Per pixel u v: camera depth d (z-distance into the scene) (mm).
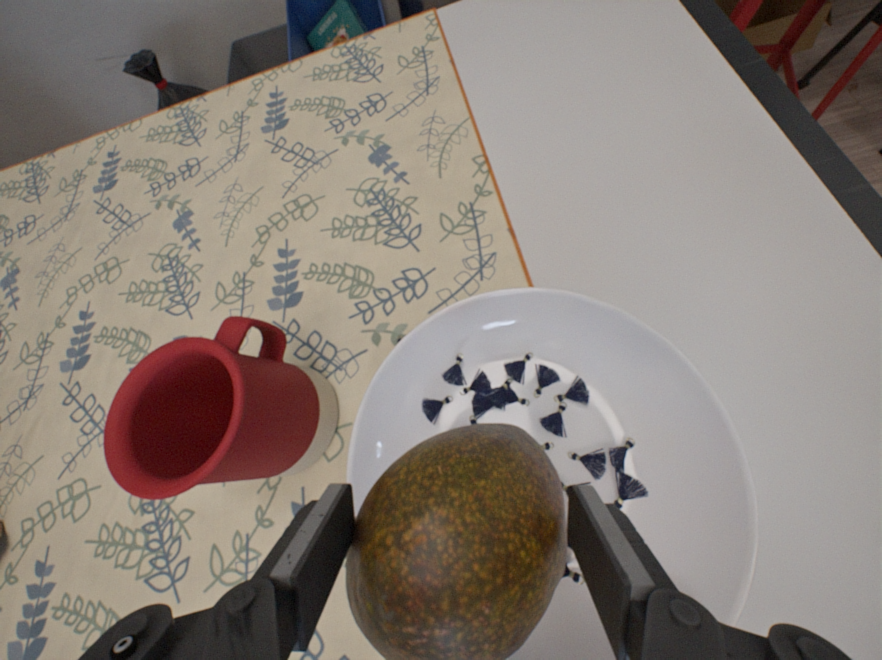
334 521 96
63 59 1116
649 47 324
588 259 268
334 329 290
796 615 183
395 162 336
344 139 359
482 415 238
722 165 272
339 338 286
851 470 198
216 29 1122
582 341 228
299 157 363
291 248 326
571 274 267
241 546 248
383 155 342
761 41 1023
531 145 313
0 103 1196
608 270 263
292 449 215
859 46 1104
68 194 417
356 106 372
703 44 313
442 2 925
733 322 235
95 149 437
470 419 238
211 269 336
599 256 267
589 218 279
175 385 206
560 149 306
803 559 190
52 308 360
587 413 226
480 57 361
